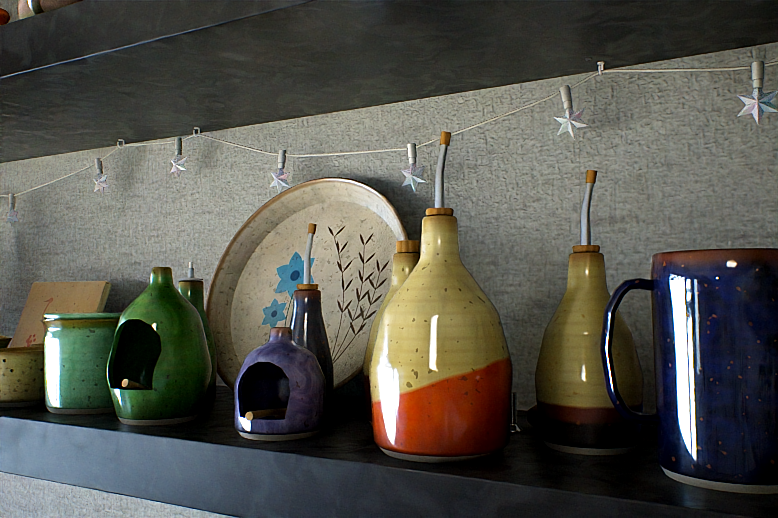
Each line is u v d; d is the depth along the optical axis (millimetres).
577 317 506
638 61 637
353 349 716
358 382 781
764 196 593
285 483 500
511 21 543
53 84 705
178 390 609
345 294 747
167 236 935
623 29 561
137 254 962
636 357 507
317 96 745
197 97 749
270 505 506
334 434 566
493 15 532
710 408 405
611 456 489
